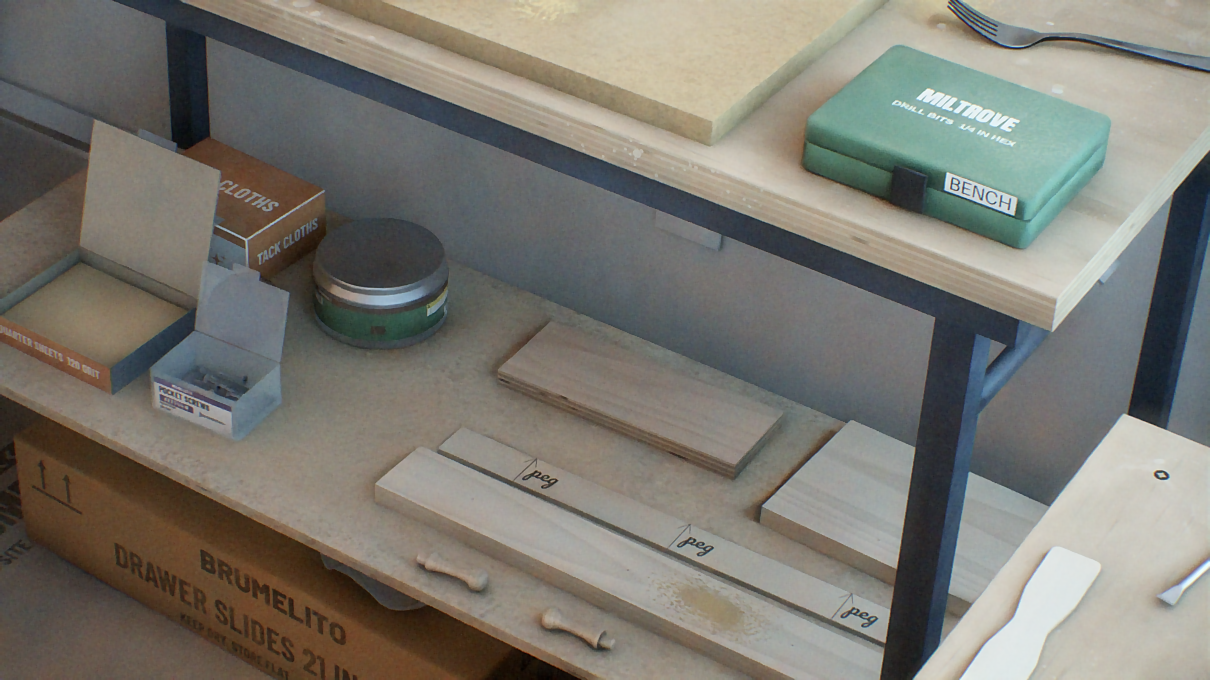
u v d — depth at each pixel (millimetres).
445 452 2140
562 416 2197
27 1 2750
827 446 2149
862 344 2323
